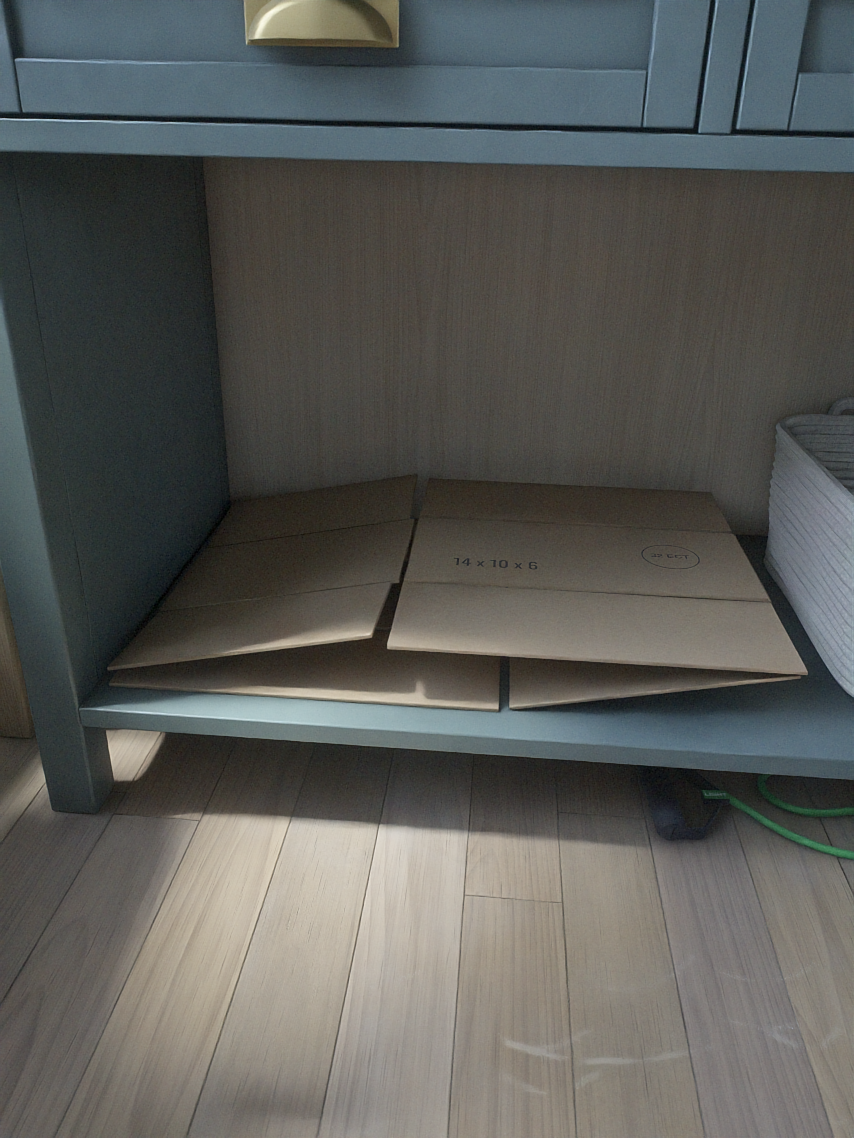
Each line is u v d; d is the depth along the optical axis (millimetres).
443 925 734
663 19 531
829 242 1009
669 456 1131
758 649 783
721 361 1075
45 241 690
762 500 1146
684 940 725
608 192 1006
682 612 841
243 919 735
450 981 685
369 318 1088
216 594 946
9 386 665
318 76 560
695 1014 664
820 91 541
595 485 1156
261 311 1096
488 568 917
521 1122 589
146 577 930
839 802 880
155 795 868
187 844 810
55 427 722
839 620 829
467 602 850
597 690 795
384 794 877
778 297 1038
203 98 571
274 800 866
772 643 793
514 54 552
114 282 815
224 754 927
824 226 1002
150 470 924
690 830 819
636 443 1127
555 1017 660
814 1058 634
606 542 982
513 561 933
